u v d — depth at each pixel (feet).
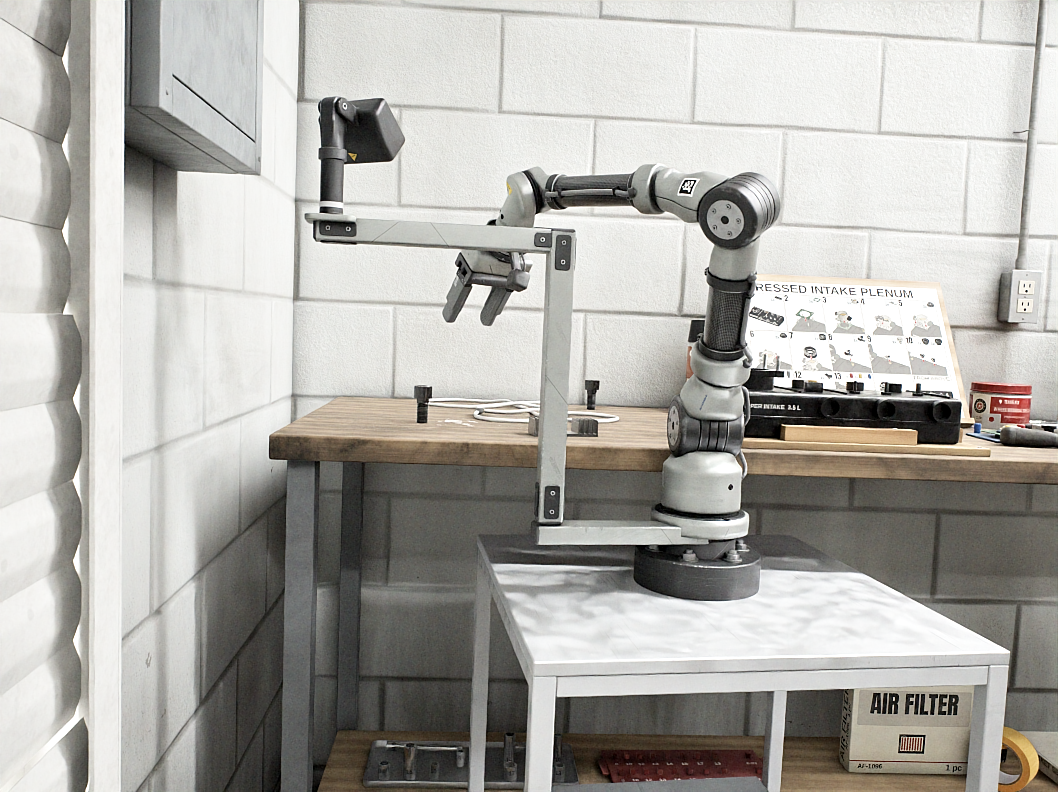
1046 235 6.360
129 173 3.172
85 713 2.526
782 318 5.911
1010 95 6.260
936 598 6.541
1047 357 6.434
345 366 6.149
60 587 2.366
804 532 6.438
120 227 2.418
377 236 3.527
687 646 3.186
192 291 3.944
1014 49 6.234
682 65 6.110
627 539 3.763
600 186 3.650
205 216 4.068
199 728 4.264
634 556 4.034
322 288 6.094
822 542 6.452
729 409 3.739
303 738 4.267
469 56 6.024
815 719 6.561
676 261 6.219
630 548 4.570
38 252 2.225
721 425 3.811
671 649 3.150
